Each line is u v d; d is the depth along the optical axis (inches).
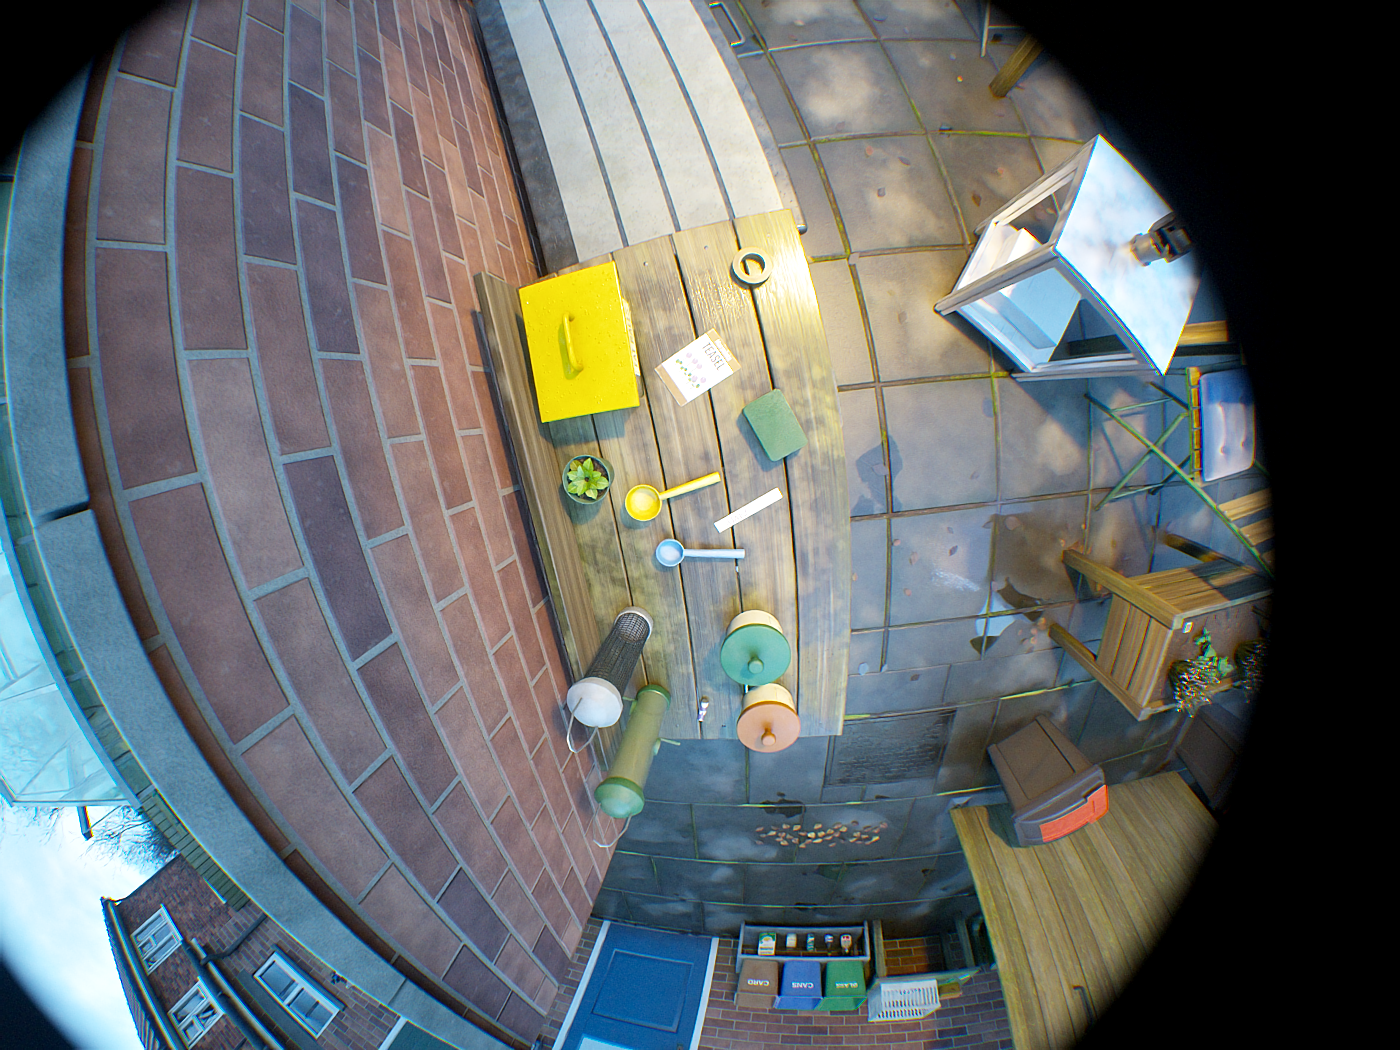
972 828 46.90
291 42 8.84
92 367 6.50
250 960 91.53
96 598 6.40
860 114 28.36
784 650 23.52
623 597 30.03
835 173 33.72
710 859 81.63
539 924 23.78
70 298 5.33
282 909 8.96
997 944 26.67
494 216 28.78
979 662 46.80
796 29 24.76
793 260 18.40
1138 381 23.47
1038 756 39.07
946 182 27.95
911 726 54.40
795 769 65.33
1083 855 29.48
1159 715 30.43
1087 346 24.74
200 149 7.54
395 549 18.15
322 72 11.25
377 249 17.18
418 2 16.55
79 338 5.90
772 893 79.43
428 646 19.41
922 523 45.49
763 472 23.55
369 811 14.37
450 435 22.52
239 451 11.39
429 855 16.70
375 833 14.45
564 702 32.29
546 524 25.65
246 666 11.05
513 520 28.07
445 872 17.33
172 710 7.89
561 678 32.07
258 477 12.10
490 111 28.93
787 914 80.78
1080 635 37.66
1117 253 10.59
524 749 26.12
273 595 12.37
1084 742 39.93
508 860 22.39
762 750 26.47
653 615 29.62
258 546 12.00
